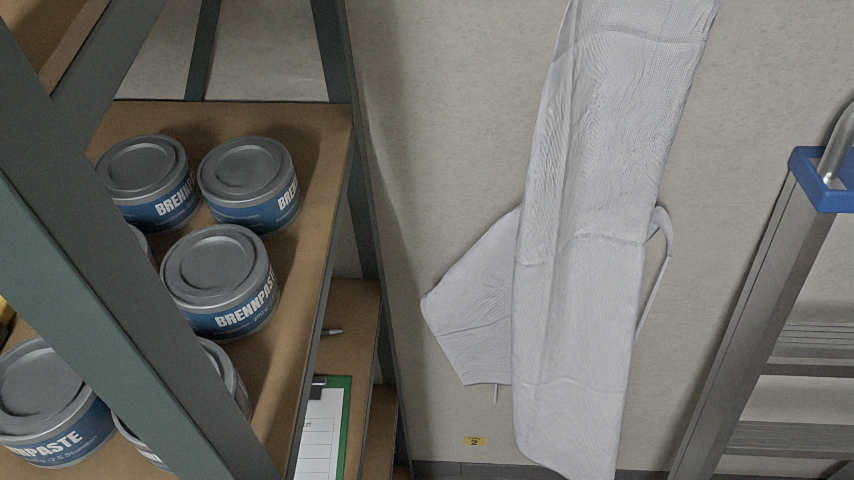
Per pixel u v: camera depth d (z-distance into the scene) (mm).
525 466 1638
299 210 642
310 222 635
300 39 702
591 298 822
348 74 676
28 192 192
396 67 723
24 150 190
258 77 744
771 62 691
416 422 1475
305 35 697
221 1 656
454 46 698
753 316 883
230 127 723
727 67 699
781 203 814
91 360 265
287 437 502
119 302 244
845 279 976
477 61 711
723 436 1002
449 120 778
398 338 1186
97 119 232
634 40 591
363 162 784
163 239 627
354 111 716
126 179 604
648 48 587
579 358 895
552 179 660
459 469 1676
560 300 826
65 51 214
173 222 624
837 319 1059
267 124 724
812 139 769
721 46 679
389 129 794
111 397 292
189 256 546
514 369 922
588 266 800
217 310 517
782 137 770
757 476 1606
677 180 834
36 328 246
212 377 335
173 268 534
